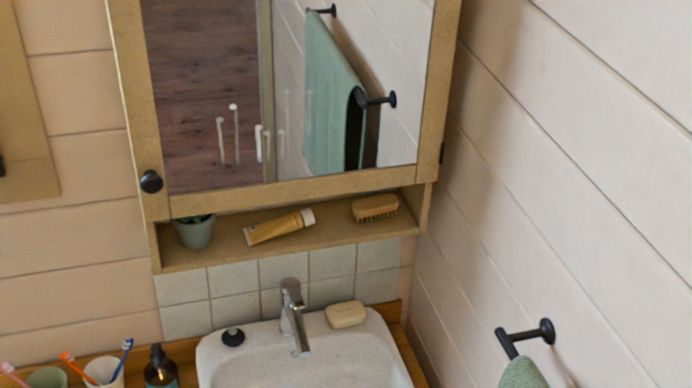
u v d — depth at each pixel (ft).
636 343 2.765
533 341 3.581
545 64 3.109
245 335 4.874
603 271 2.909
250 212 4.479
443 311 4.769
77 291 4.516
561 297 3.260
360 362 5.031
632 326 2.774
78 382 4.924
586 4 2.765
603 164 2.806
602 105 2.756
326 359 4.995
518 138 3.436
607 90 2.712
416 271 5.216
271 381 4.911
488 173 3.813
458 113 4.076
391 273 5.186
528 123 3.322
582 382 3.185
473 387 4.445
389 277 5.205
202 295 4.795
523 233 3.527
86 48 3.621
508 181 3.602
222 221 4.398
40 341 4.674
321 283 5.046
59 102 3.747
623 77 2.639
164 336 4.923
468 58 3.842
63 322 4.635
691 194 2.358
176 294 4.725
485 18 3.588
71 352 4.808
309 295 5.085
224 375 4.741
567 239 3.140
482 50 3.672
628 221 2.724
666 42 2.371
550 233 3.275
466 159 4.061
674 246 2.476
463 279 4.350
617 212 2.774
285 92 3.542
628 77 2.584
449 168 4.317
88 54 3.644
